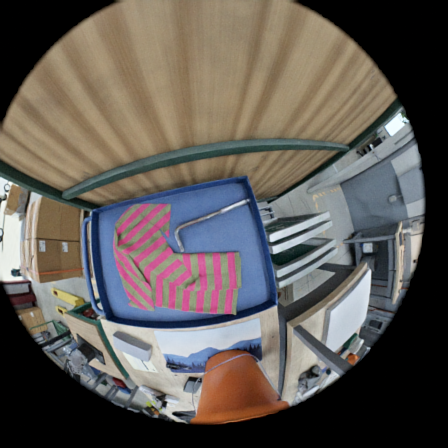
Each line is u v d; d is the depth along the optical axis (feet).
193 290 1.014
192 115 0.628
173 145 0.845
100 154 0.672
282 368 0.677
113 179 0.897
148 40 0.183
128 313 0.942
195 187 1.303
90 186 0.859
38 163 0.379
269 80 0.423
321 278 3.217
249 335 0.839
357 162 1.775
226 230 1.242
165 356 0.733
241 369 0.464
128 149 0.741
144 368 0.612
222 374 0.438
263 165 1.438
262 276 1.088
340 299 0.713
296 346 0.619
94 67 0.186
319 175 4.589
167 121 0.627
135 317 0.932
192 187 1.286
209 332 0.874
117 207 1.316
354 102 0.364
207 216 1.234
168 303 1.005
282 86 0.449
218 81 0.437
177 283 1.042
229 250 1.182
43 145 0.318
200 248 1.192
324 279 3.183
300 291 3.164
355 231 3.444
